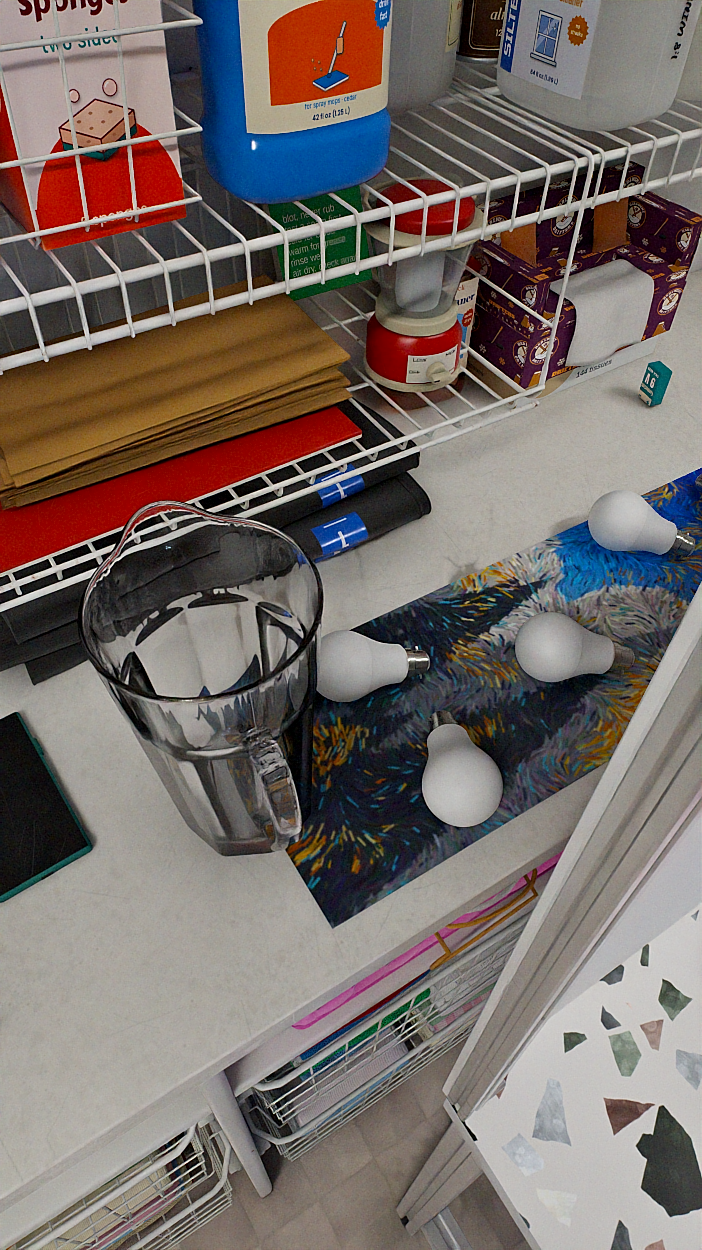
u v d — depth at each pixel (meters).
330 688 0.655
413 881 0.592
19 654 0.662
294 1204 1.238
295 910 0.576
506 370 0.945
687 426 0.959
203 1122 0.762
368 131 0.487
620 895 0.276
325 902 0.578
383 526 0.772
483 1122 0.599
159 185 0.450
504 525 0.841
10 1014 0.528
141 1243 0.968
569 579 0.790
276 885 0.588
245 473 0.622
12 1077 0.505
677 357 1.056
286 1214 1.230
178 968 0.549
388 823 0.619
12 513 0.587
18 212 0.451
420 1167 1.272
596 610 0.765
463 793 0.578
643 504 0.779
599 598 0.775
